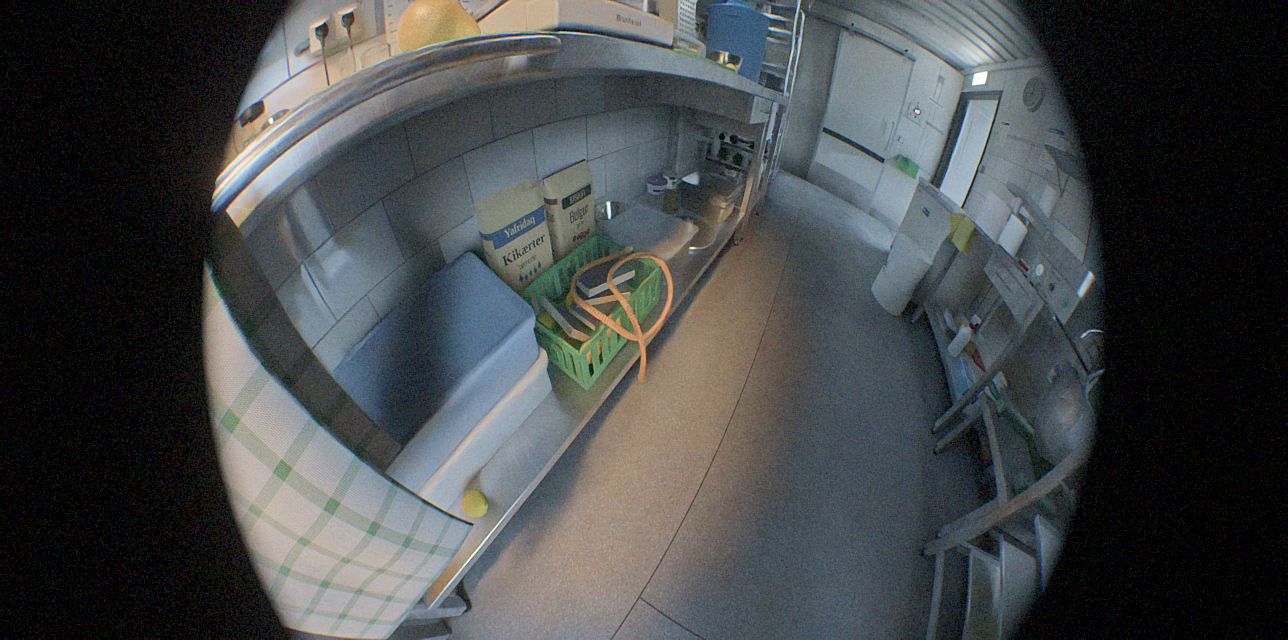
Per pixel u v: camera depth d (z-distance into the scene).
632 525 0.661
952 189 1.762
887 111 1.990
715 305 1.296
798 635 0.422
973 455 0.667
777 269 1.570
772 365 1.077
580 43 0.210
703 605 0.515
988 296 0.905
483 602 0.433
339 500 0.074
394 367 0.386
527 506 0.652
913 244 1.214
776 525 0.660
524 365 0.557
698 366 1.052
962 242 0.785
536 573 0.530
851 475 0.744
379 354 0.395
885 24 1.464
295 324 0.249
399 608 0.118
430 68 0.085
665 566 0.588
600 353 0.770
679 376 1.016
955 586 0.308
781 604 0.496
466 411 0.430
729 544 0.630
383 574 0.105
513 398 0.531
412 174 0.498
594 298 0.776
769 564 0.581
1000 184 0.732
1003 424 0.386
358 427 0.127
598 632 0.450
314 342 0.318
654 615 0.495
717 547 0.625
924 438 0.801
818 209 2.507
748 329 1.207
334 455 0.077
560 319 0.715
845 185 2.884
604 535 0.633
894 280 1.325
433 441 0.364
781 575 0.555
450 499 0.430
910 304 1.542
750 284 1.436
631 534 0.643
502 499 0.481
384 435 0.157
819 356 1.125
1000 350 0.704
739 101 0.856
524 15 0.216
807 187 3.042
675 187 1.601
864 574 0.499
